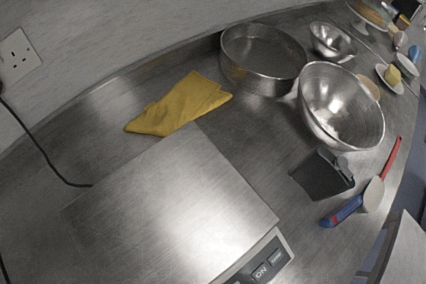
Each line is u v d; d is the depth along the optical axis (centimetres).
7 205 29.6
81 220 24.3
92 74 37.4
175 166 29.5
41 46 24.5
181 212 26.4
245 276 24.9
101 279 20.7
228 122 43.5
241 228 25.8
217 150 31.2
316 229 33.3
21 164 34.4
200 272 22.6
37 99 30.7
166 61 47.3
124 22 33.5
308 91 46.4
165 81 48.1
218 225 25.8
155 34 41.2
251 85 45.6
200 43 50.1
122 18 32.5
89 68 35.8
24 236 27.4
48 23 22.7
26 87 27.1
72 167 36.0
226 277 24.1
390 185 38.1
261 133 42.7
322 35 61.5
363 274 65.7
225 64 47.2
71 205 25.1
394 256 27.7
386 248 30.8
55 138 38.6
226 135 41.9
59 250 27.8
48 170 35.0
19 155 32.6
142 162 29.4
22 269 23.9
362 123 41.4
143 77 46.1
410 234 29.7
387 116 49.5
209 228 25.6
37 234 28.3
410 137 46.5
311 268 29.6
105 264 21.8
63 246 28.3
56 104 35.3
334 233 32.8
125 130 39.7
